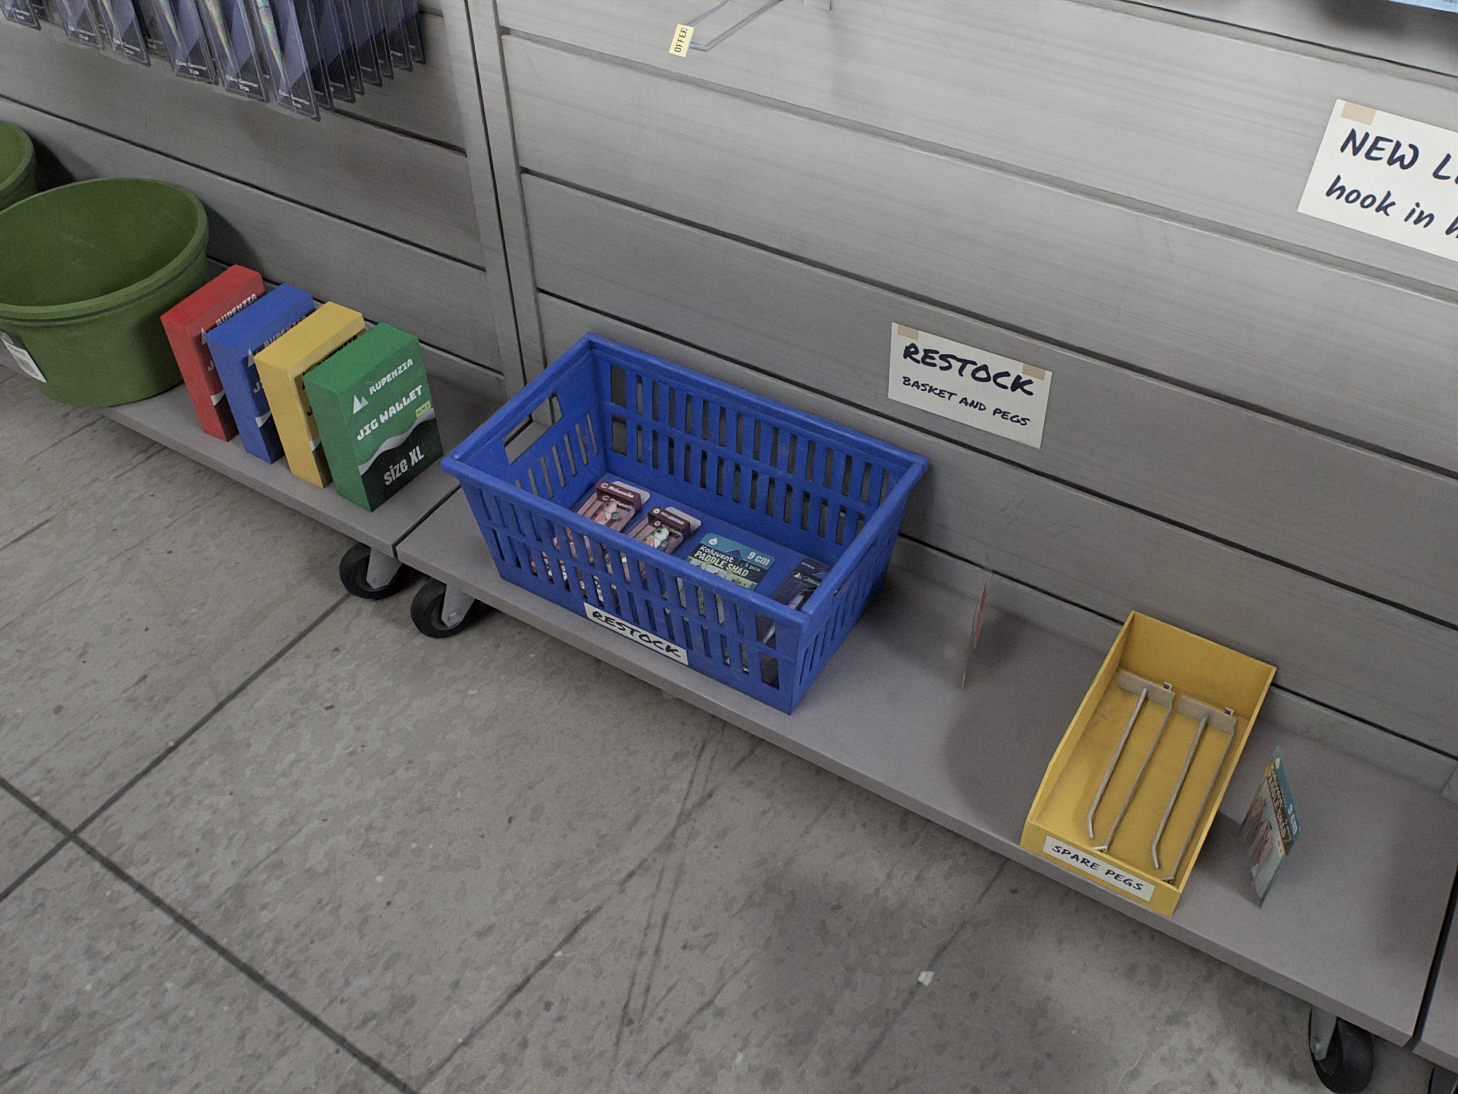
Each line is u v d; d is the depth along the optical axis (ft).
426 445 4.873
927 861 4.215
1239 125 2.968
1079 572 4.093
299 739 4.589
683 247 4.136
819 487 4.357
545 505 3.964
